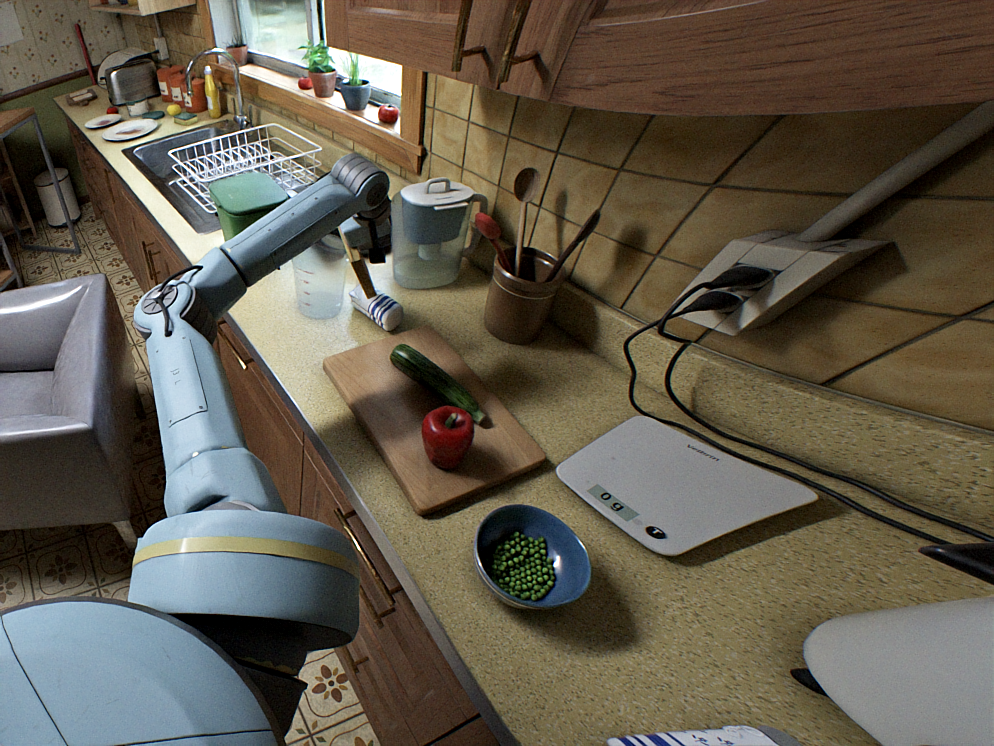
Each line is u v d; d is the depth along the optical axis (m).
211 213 1.495
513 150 0.853
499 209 0.948
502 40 0.506
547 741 0.481
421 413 0.816
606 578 0.571
